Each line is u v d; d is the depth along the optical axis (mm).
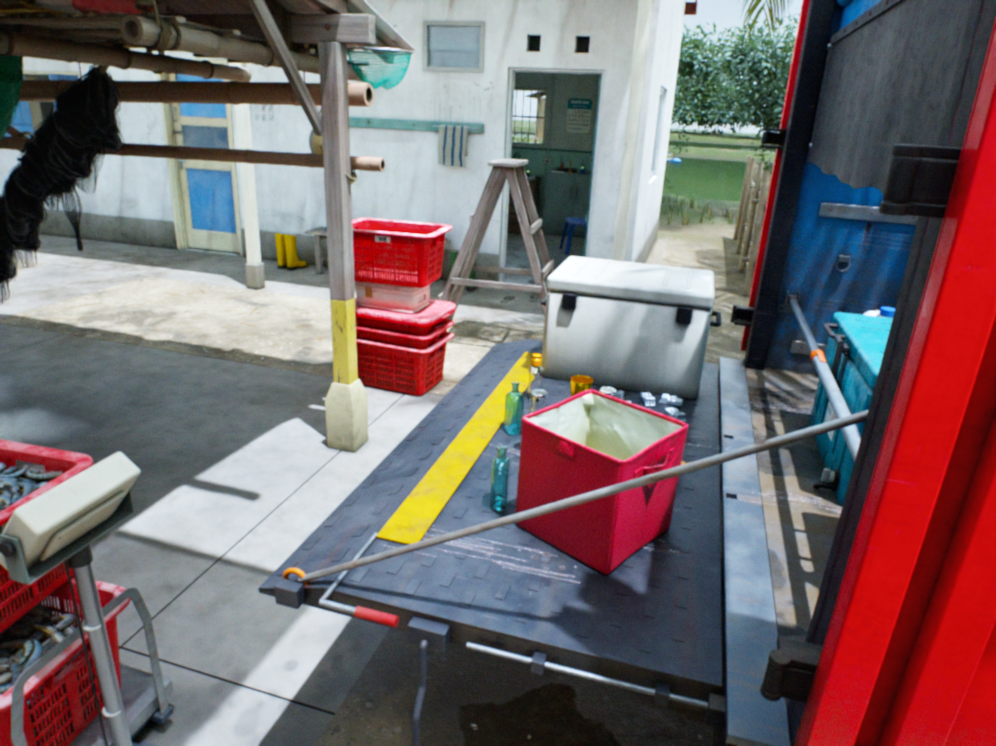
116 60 2863
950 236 696
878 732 955
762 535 1643
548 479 1517
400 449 2050
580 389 2121
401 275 3968
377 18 3067
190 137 7479
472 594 1396
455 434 2080
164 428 3637
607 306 2391
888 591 833
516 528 1626
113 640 1782
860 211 2475
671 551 1567
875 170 1405
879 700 938
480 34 6126
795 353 2718
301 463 3356
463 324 5632
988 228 674
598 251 6497
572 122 9720
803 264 2598
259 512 2940
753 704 1160
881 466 810
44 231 8373
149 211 7829
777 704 1162
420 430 2175
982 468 777
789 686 977
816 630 1049
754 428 2217
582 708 2044
